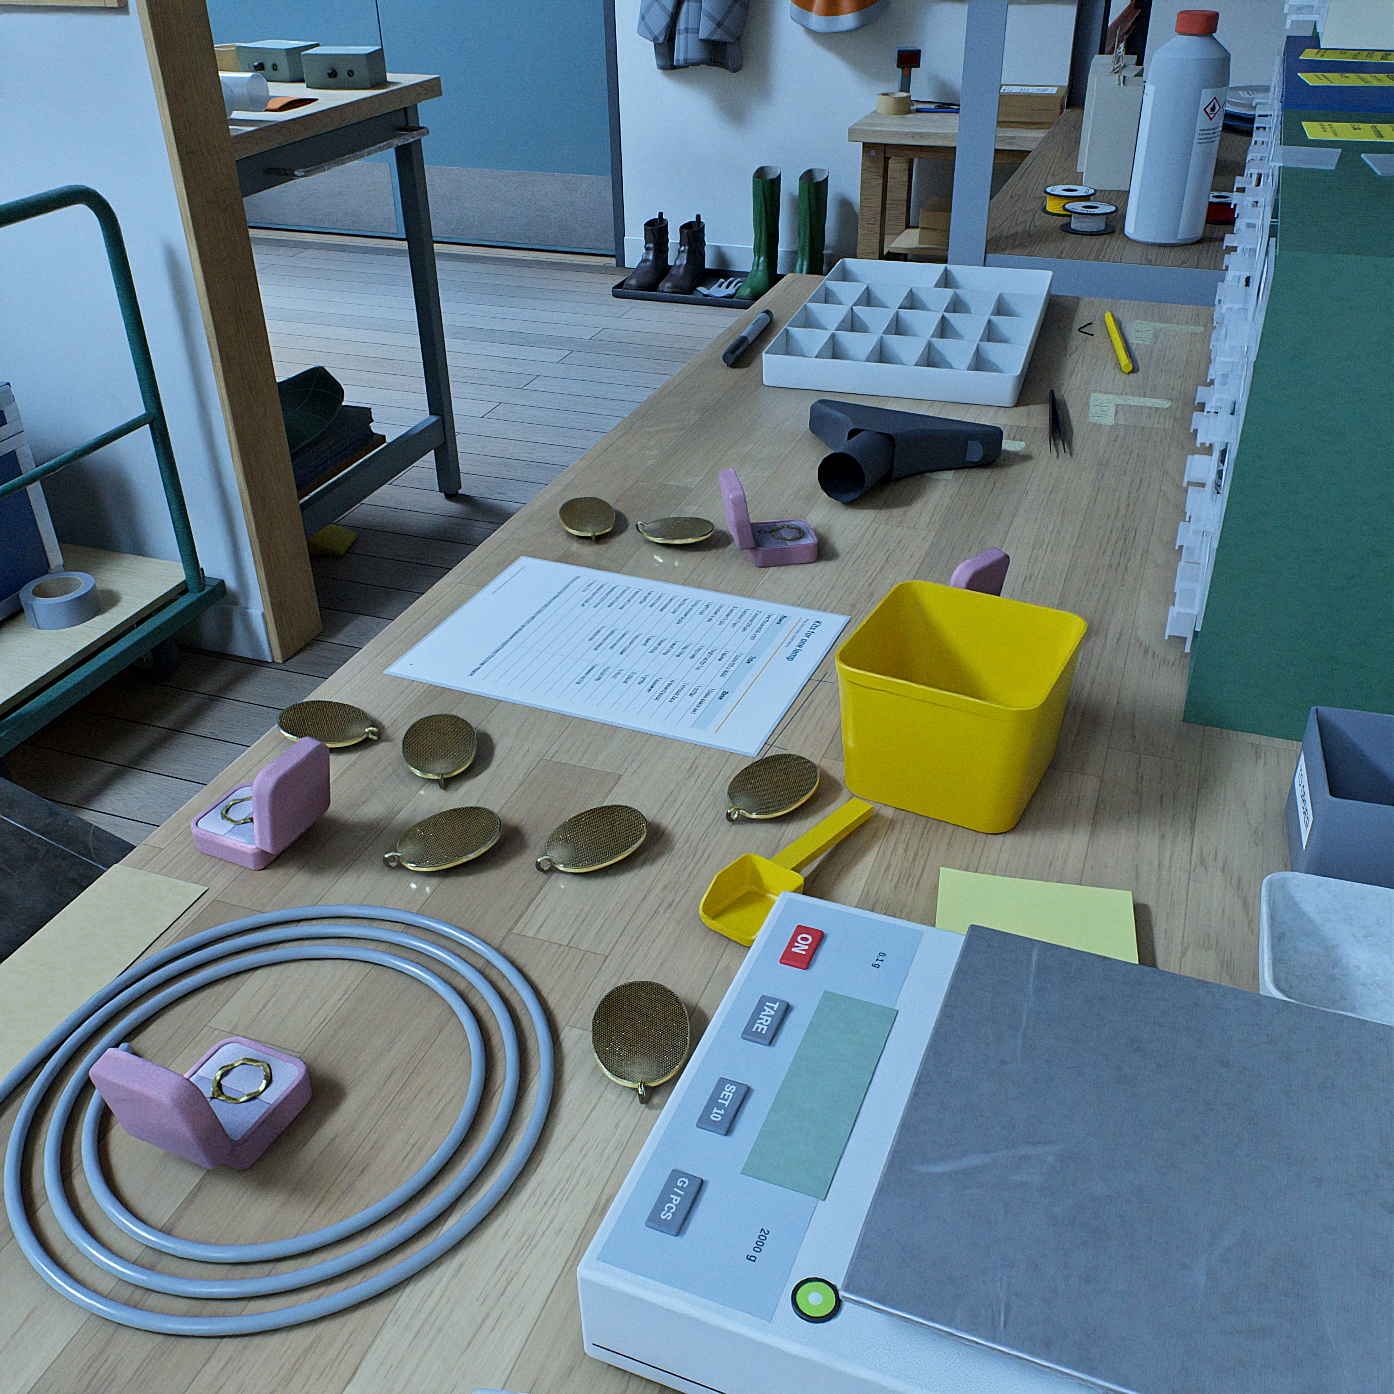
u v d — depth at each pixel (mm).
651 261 4532
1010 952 448
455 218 5044
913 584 647
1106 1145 382
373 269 4835
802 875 574
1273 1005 426
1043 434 990
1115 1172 374
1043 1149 381
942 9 4048
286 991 520
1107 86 1517
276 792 555
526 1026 503
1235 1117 390
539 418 3558
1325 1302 340
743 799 608
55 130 2100
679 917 553
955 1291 344
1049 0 3940
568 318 4301
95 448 2082
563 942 541
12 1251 426
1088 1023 421
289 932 542
